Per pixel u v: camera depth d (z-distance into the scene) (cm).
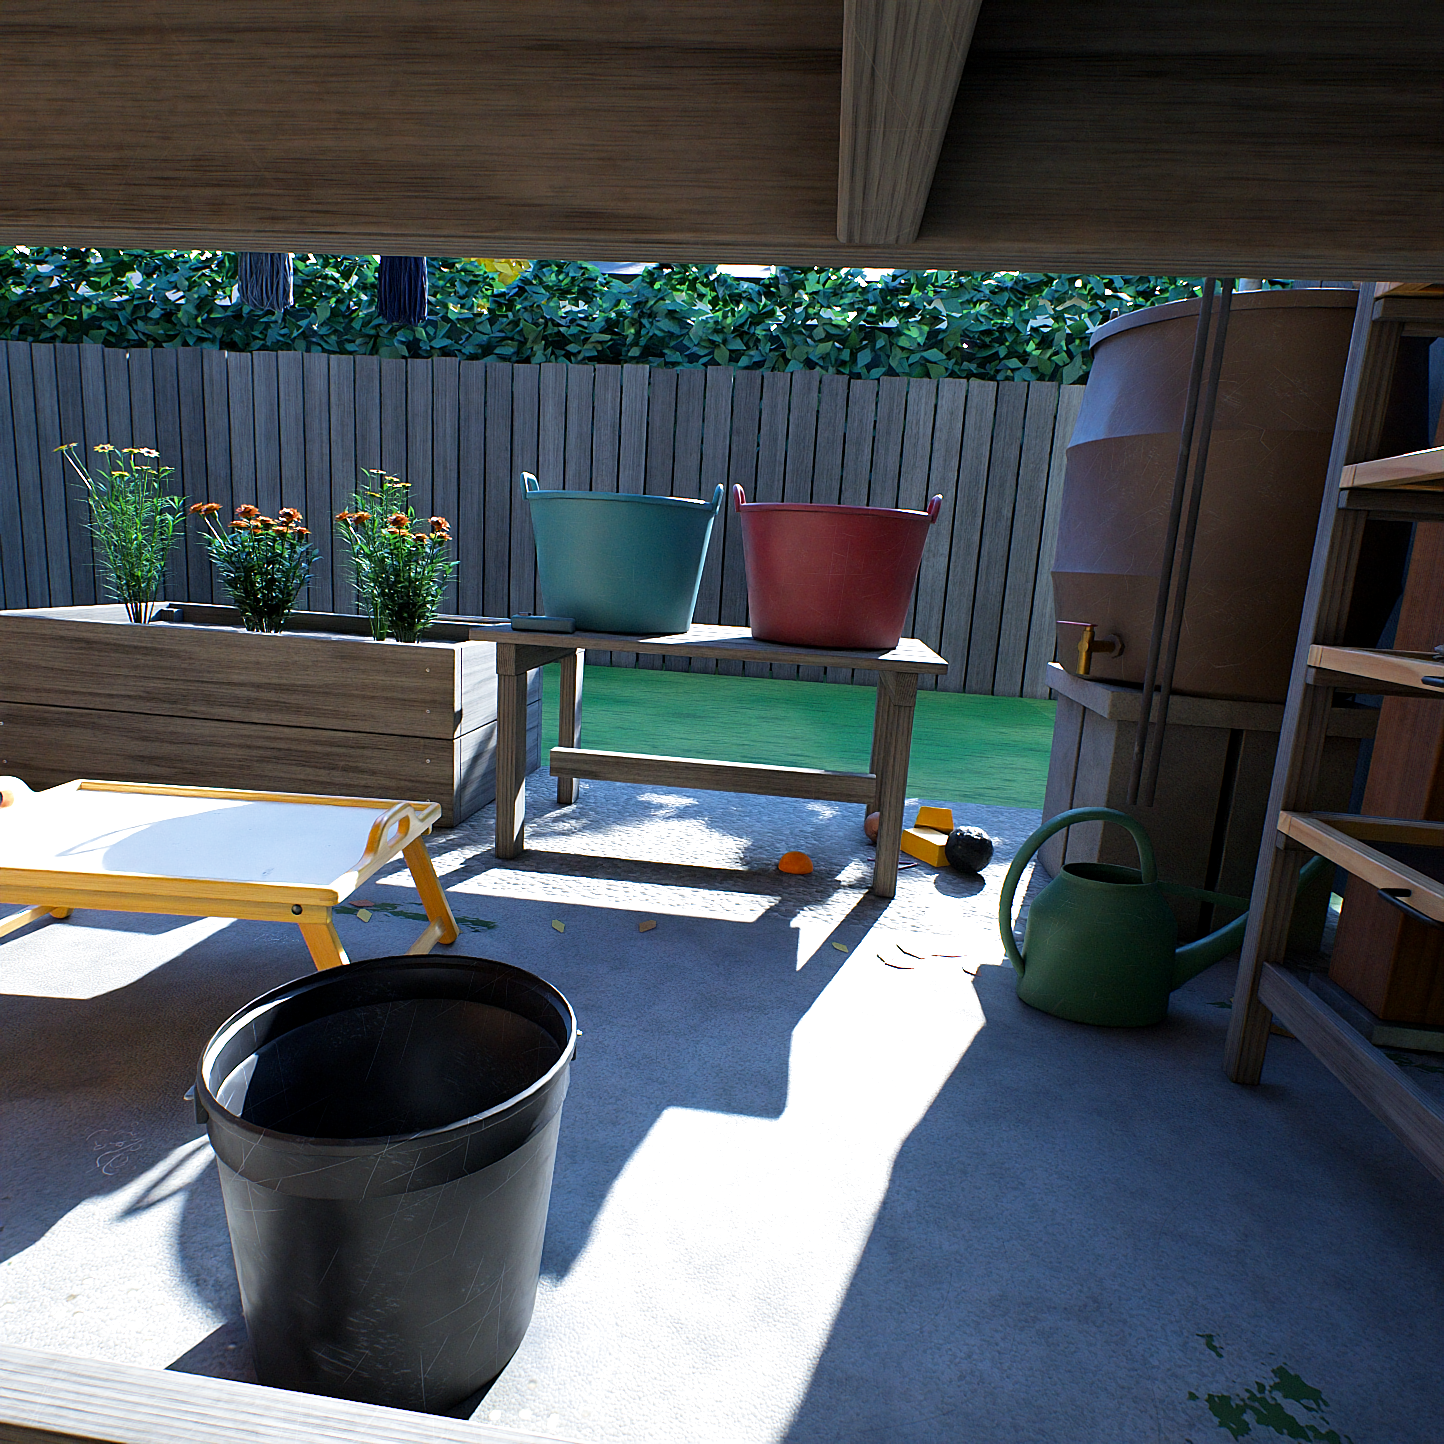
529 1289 69.8
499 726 175.0
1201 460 50.2
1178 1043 123.5
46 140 36.9
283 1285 59.6
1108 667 159.3
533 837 194.4
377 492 505.1
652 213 34.6
